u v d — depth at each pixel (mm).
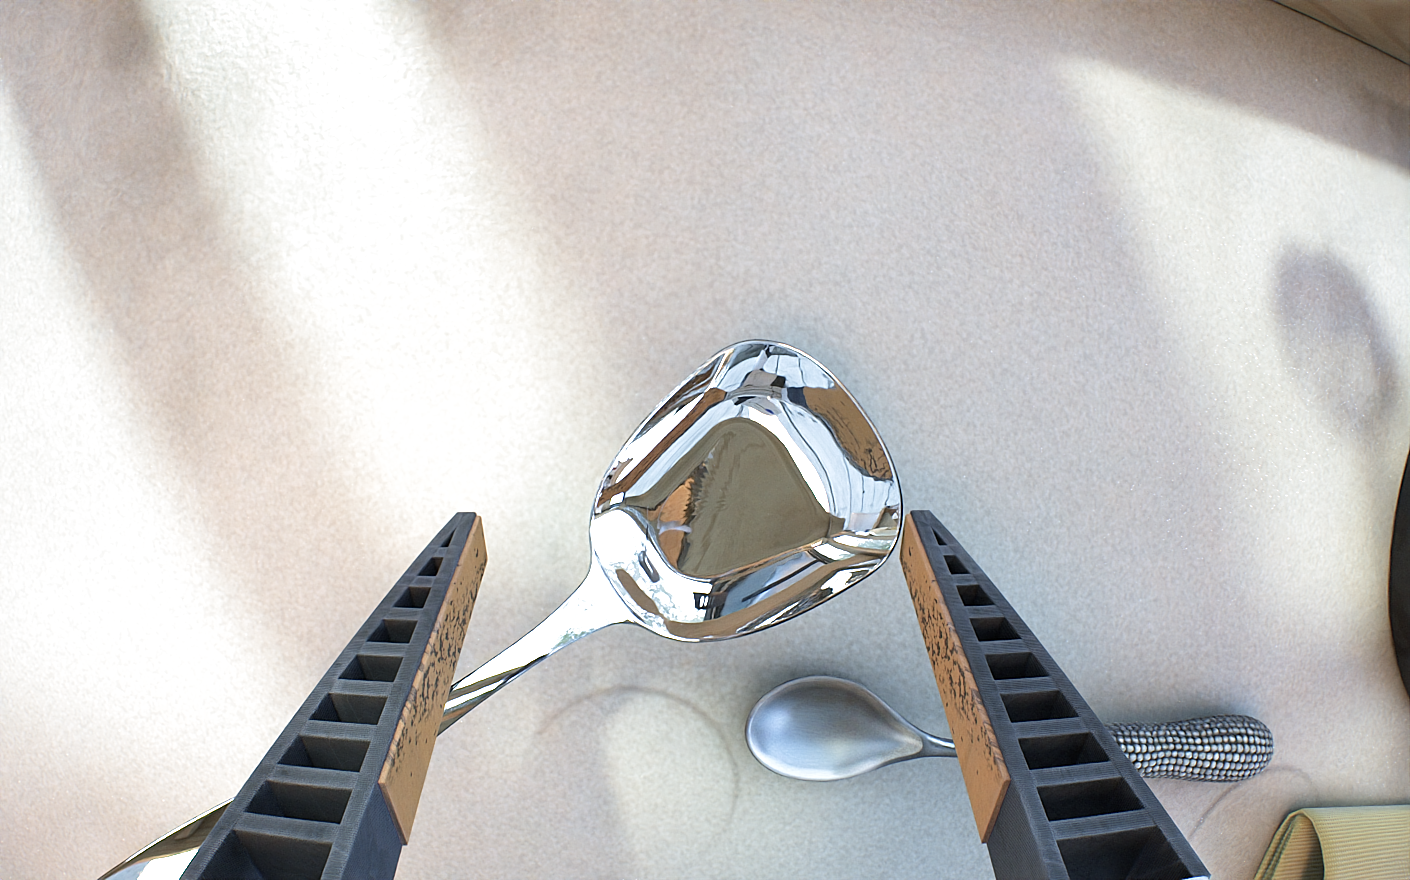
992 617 147
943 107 229
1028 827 106
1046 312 235
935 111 228
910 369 233
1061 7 229
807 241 228
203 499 219
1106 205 235
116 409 215
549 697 231
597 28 219
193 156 212
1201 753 228
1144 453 241
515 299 223
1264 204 239
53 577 216
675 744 235
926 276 232
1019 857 108
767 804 239
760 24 223
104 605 218
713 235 226
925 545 167
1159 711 248
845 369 231
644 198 224
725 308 228
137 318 214
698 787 237
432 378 222
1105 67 232
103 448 215
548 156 221
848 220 229
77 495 215
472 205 220
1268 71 237
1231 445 244
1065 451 239
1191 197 237
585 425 227
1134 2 231
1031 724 123
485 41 217
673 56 222
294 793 113
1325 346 245
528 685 230
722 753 236
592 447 227
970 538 238
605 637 231
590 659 231
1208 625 248
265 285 217
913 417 234
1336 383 246
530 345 224
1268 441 245
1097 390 238
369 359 221
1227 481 245
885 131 228
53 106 206
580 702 232
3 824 219
